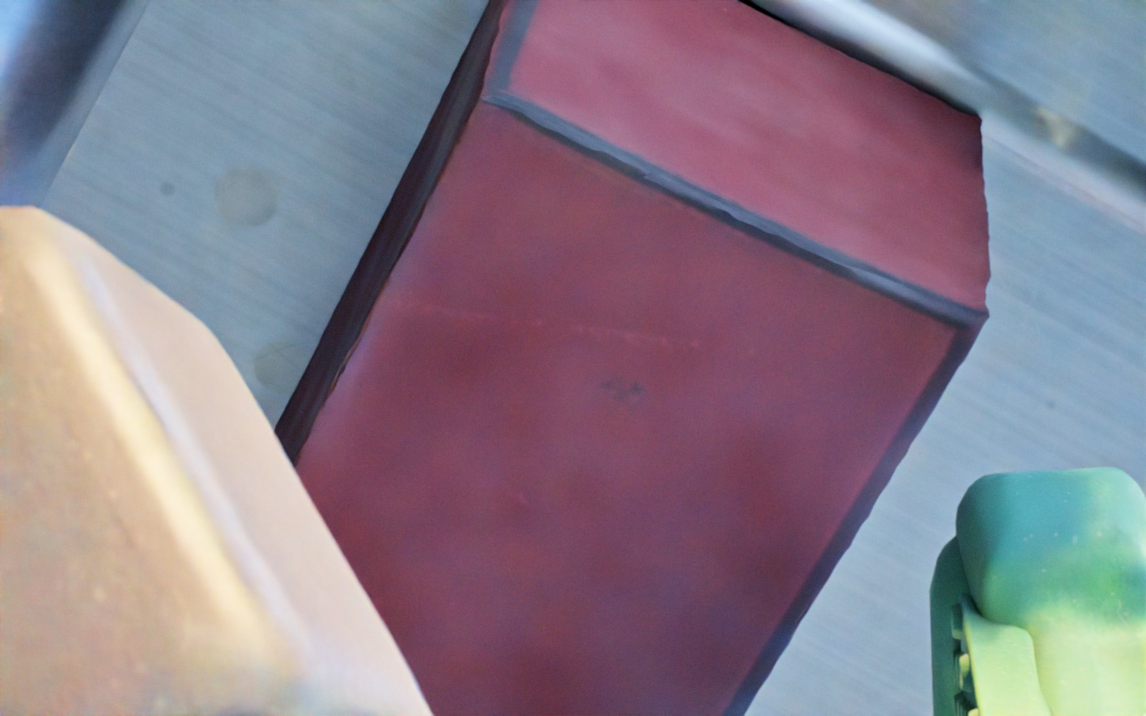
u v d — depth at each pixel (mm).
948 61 334
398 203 330
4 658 120
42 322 122
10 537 121
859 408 294
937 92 334
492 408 298
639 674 309
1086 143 336
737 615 305
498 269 292
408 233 292
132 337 124
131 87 345
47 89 330
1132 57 333
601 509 301
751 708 371
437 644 310
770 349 293
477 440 300
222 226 351
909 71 334
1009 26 332
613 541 303
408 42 340
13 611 120
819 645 367
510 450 300
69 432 121
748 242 289
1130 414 350
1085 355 348
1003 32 333
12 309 123
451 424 299
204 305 355
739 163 298
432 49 340
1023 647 258
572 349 295
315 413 312
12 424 122
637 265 291
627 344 294
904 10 333
